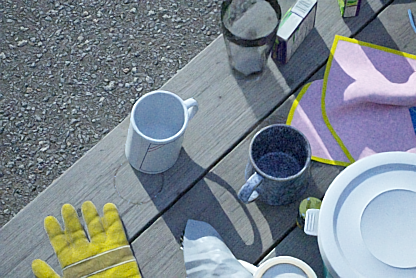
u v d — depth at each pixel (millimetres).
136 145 1725
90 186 1765
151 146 1705
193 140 1796
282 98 1827
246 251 1723
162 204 1753
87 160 1782
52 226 1723
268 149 1774
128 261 1699
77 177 1771
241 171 1775
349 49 1860
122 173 1774
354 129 1798
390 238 1524
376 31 1876
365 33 1874
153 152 1718
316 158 1781
